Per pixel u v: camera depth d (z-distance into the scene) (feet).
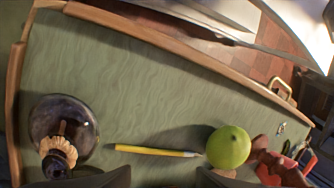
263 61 4.221
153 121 0.735
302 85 4.667
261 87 0.793
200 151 0.908
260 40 3.935
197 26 3.231
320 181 6.000
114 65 0.597
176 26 3.091
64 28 0.489
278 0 0.806
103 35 0.547
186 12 2.330
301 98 4.774
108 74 0.600
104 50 0.566
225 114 0.875
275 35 4.094
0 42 0.962
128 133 0.713
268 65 4.354
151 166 0.824
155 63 0.648
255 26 2.437
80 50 0.536
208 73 0.747
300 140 1.632
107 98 0.630
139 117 0.704
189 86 0.736
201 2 2.009
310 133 7.625
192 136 0.845
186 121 0.797
